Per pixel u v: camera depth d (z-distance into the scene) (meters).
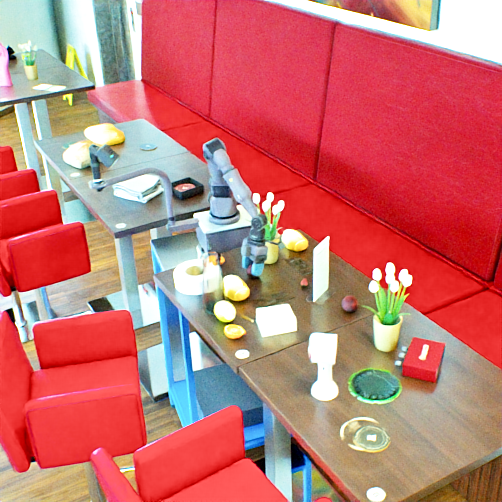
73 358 2.528
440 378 2.081
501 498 2.795
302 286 2.545
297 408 1.992
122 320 2.501
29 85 4.937
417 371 2.066
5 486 3.163
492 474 2.803
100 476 1.804
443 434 1.884
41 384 2.428
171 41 5.543
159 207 3.157
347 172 3.871
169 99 5.662
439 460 1.805
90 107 7.901
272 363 2.170
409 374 2.082
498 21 2.958
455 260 3.276
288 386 2.075
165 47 5.656
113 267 4.811
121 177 2.619
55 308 4.399
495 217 3.035
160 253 3.017
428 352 2.116
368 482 1.751
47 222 3.505
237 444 2.096
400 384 2.055
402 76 3.392
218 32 4.885
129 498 1.696
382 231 3.596
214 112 5.112
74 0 7.989
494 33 2.993
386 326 2.145
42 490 3.135
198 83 5.256
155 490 1.976
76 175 3.507
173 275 2.644
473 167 3.096
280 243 2.580
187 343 2.782
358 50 3.644
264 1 4.376
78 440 2.176
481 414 1.944
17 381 2.302
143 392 3.681
